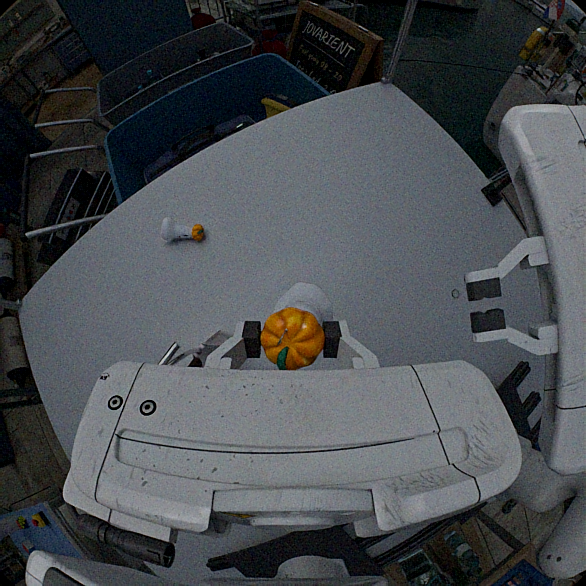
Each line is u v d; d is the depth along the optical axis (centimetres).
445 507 5.2
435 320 52.0
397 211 56.7
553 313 9.0
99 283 54.3
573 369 6.8
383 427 8.9
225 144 60.8
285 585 5.7
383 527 5.6
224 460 8.0
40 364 50.2
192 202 57.6
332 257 54.7
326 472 7.7
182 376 10.8
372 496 6.7
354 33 71.6
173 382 10.5
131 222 57.1
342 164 59.1
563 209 7.1
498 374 49.2
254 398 10.1
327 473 7.6
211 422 9.0
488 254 54.7
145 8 102.9
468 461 7.0
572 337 7.0
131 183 93.5
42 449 120.1
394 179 58.4
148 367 11.1
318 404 9.9
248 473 7.6
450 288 53.2
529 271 53.9
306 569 34.6
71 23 77.1
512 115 8.0
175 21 130.4
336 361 50.8
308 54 100.4
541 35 88.1
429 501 5.4
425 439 8.4
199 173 59.2
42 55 146.2
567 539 9.2
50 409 47.8
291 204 57.0
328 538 39.8
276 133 61.2
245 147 60.4
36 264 148.8
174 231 51.8
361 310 52.6
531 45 109.4
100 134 171.7
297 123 61.9
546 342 8.3
